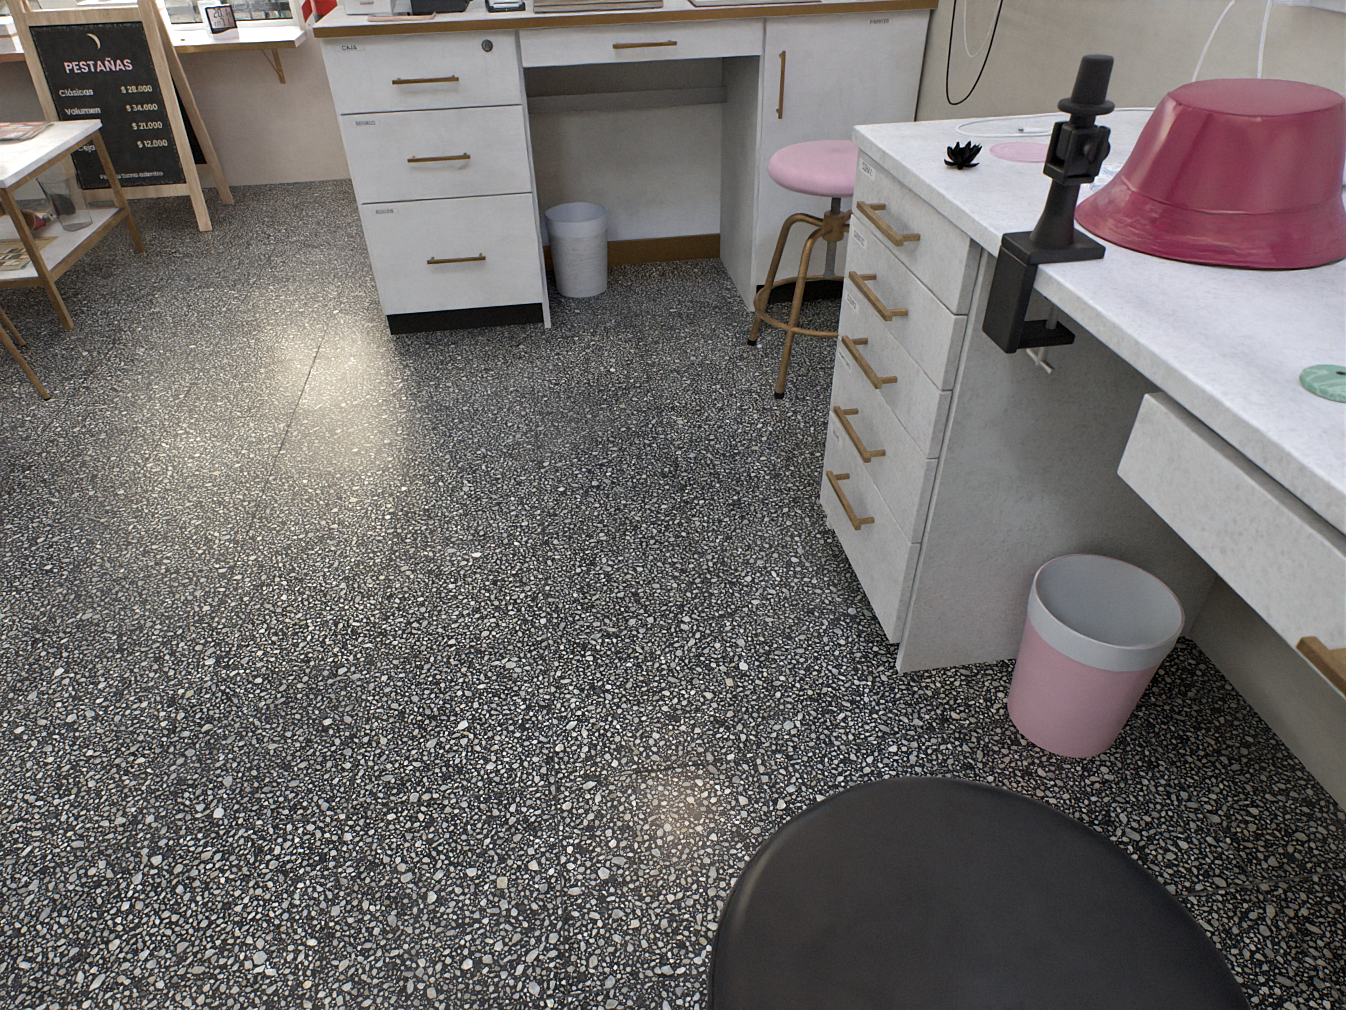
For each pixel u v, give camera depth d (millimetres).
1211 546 663
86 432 2100
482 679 1432
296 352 2424
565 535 1734
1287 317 727
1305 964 1037
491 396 2197
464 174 2210
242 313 2648
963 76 2033
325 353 2415
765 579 1614
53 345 2497
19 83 3399
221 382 2291
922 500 1217
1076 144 775
